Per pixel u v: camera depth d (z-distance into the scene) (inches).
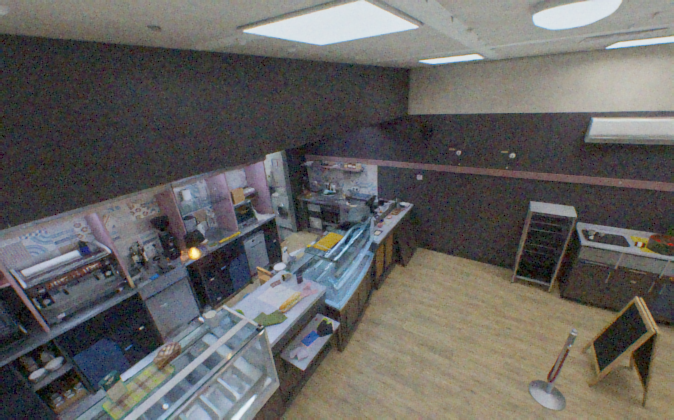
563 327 141.36
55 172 47.88
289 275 126.02
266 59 80.43
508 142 159.65
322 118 107.84
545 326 142.61
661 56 117.53
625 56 122.92
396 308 160.67
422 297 167.75
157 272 136.76
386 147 201.51
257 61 77.98
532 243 174.34
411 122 184.73
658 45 116.80
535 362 124.82
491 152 166.37
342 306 124.45
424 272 190.19
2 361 93.48
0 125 41.88
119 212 133.57
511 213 173.94
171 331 146.14
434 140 181.39
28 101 43.76
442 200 194.75
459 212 191.62
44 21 36.03
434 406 110.29
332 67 107.03
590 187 147.78
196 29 45.03
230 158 76.61
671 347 127.52
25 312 112.09
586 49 123.18
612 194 144.08
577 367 121.48
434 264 198.01
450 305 160.25
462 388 116.14
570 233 146.83
